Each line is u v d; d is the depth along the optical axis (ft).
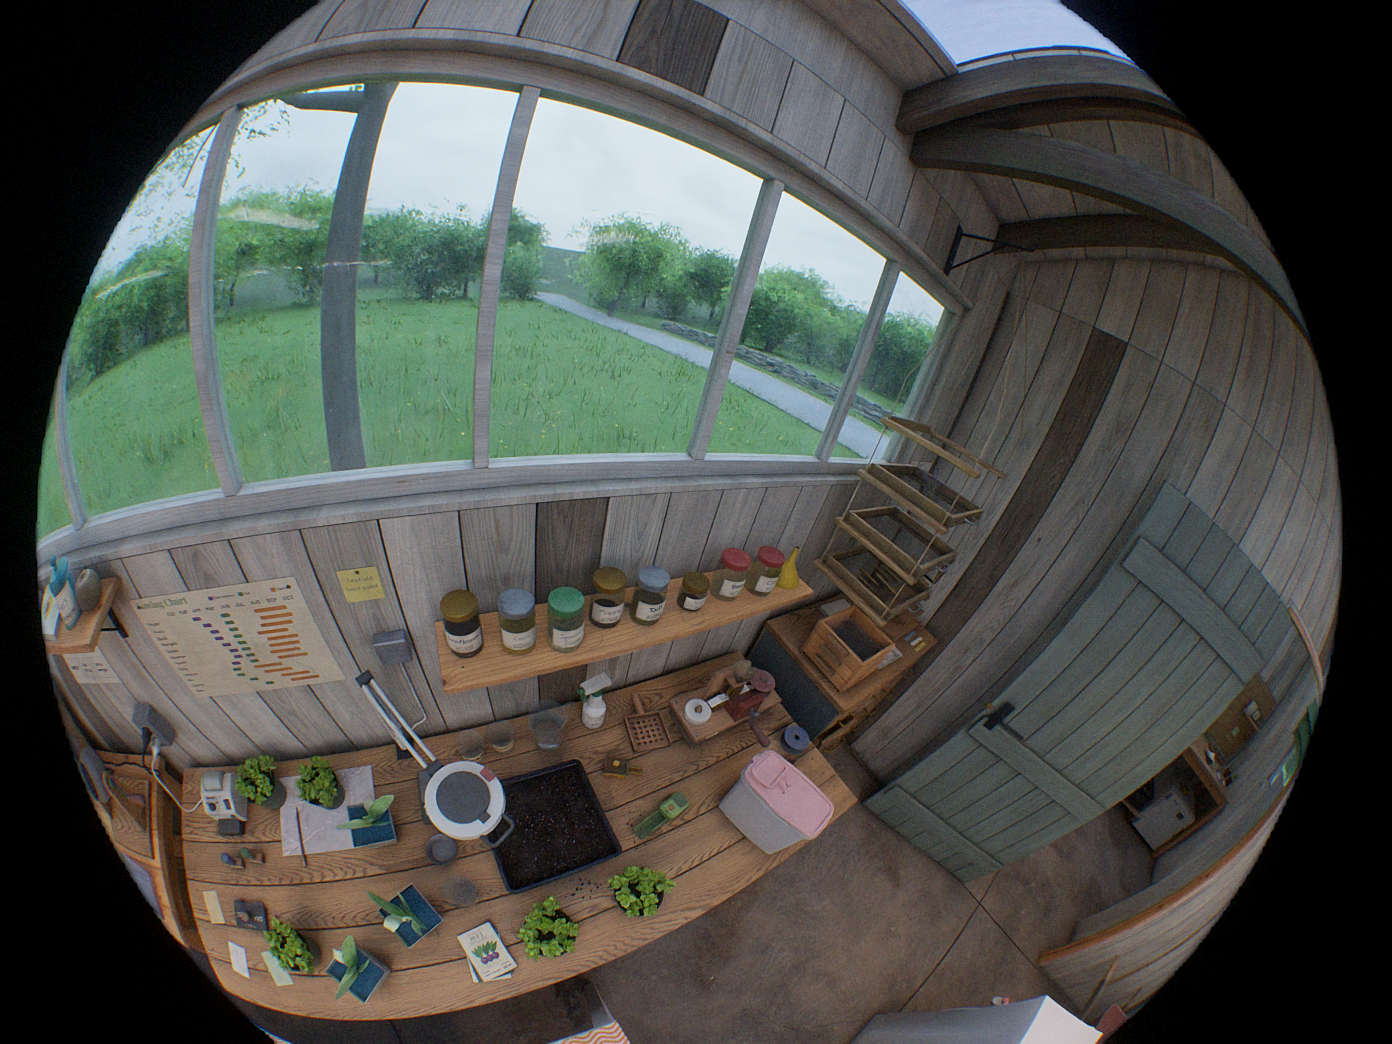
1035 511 3.738
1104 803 2.615
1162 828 3.723
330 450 8.675
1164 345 1.990
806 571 4.487
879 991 2.807
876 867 4.543
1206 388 1.661
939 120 1.373
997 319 3.597
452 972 1.327
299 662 1.765
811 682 4.013
